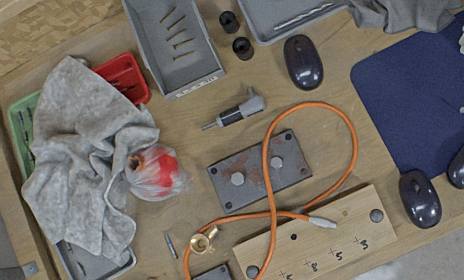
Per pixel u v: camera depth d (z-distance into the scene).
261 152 1.000
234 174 0.972
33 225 1.032
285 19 1.041
